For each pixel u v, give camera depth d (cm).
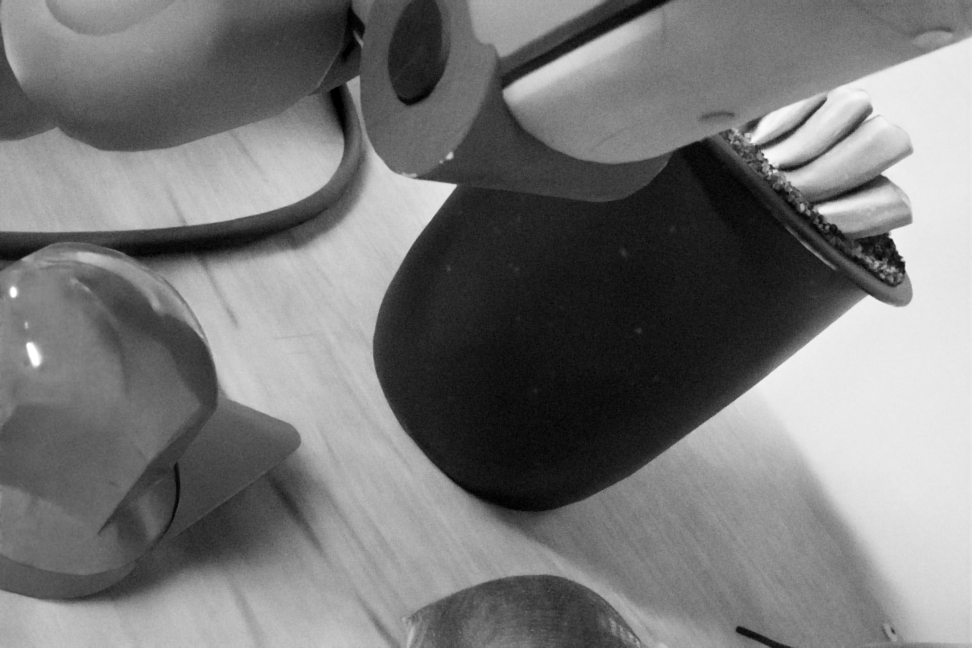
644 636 27.9
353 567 22.4
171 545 19.5
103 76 7.0
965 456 39.5
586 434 24.8
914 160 40.5
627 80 6.2
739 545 35.2
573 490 26.6
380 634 21.6
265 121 32.6
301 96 8.7
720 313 22.7
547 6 6.3
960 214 39.5
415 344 25.7
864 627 37.6
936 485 40.1
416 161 7.4
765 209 21.3
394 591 22.8
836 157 23.6
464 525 26.0
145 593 18.3
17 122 11.3
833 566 39.3
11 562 15.9
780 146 24.4
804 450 43.0
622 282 22.7
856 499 41.8
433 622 20.8
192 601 18.9
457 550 25.2
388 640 21.7
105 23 6.8
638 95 6.3
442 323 25.1
